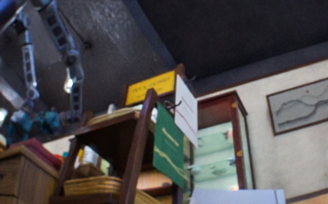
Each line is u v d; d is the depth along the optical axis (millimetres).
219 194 1308
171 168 879
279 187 2322
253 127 2791
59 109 3620
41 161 777
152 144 961
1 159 735
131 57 2769
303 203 2150
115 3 2279
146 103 912
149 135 919
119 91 3474
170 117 991
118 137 917
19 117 1141
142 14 2618
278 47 3189
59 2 2384
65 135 3700
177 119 1034
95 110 3709
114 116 916
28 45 1261
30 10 2349
